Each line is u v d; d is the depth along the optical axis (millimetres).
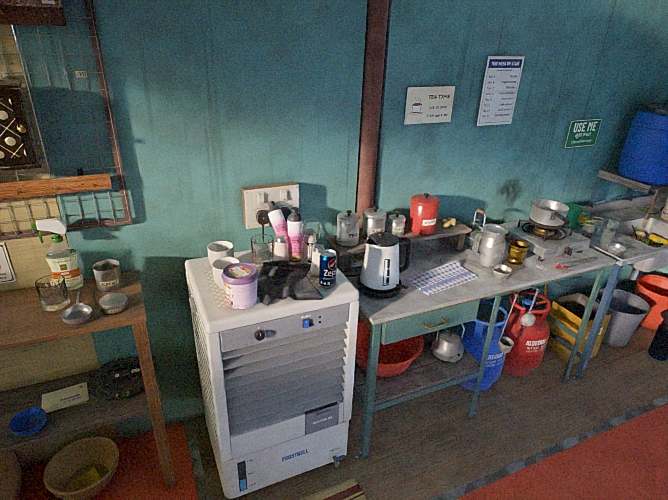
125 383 1713
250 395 1581
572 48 2172
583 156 2533
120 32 1404
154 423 1692
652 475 1994
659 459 2070
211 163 1693
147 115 1534
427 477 1943
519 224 2260
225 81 1591
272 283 1566
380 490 1881
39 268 1600
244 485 1735
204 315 1405
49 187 1471
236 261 1544
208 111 1610
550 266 2069
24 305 1514
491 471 1981
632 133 2415
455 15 1846
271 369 1576
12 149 1336
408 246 1821
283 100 1704
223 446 1605
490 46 1978
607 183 2725
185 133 1609
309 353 1603
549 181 2505
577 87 2293
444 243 2242
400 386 1976
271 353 1531
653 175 2382
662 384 2508
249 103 1657
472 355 2283
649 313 2926
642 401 2388
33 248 1564
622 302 2877
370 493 1868
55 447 1933
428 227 2042
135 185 1614
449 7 1821
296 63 1665
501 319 2487
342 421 1819
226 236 1844
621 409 2332
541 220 2146
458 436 2141
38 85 1376
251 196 1755
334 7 1637
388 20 1756
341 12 1654
